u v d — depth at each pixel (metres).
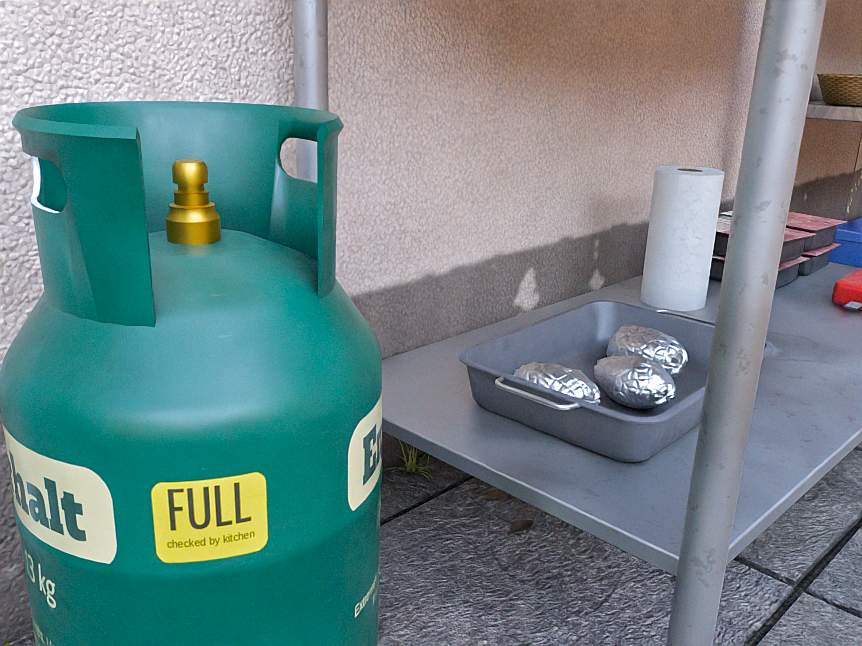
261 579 0.605
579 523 0.780
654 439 0.850
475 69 1.209
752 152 0.579
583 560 1.075
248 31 0.926
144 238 0.542
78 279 0.565
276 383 0.578
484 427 0.939
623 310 1.192
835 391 1.077
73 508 0.576
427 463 1.283
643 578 1.043
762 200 0.582
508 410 0.945
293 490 0.598
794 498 0.835
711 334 1.109
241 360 0.571
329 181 0.620
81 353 0.566
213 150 0.745
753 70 1.872
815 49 0.552
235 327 0.576
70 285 0.572
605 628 0.951
